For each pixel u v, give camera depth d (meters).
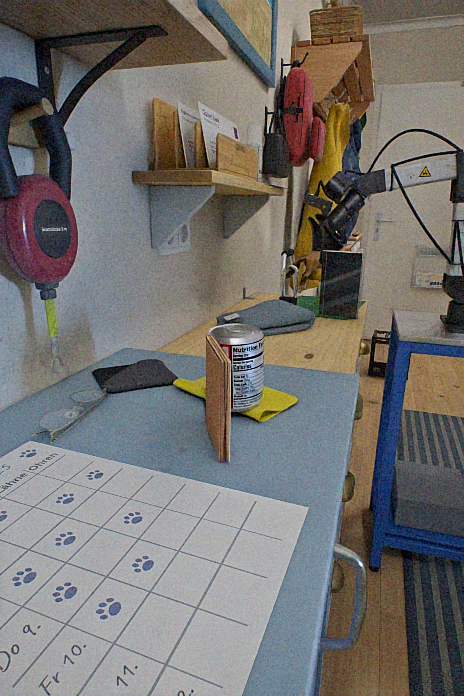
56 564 0.306
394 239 3.776
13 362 0.559
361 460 2.082
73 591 0.285
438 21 3.292
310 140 1.618
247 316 1.096
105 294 0.732
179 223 0.829
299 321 1.080
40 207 0.494
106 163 0.697
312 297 1.518
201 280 1.124
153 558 0.313
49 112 0.480
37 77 0.547
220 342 0.493
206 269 1.148
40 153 0.564
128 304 0.804
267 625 0.265
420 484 1.460
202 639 0.254
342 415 0.543
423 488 1.438
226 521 0.352
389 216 3.739
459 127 3.416
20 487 0.391
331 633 1.219
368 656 1.157
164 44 0.543
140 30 0.494
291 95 1.577
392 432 1.277
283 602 0.280
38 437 0.479
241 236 1.402
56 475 0.409
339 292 1.218
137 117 0.767
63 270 0.540
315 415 0.542
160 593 0.285
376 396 2.821
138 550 0.320
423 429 2.385
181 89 0.911
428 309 3.847
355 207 1.270
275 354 0.907
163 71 0.835
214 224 1.168
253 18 1.253
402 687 1.083
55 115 0.516
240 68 1.231
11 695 0.223
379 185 1.231
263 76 1.385
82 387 0.616
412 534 1.378
